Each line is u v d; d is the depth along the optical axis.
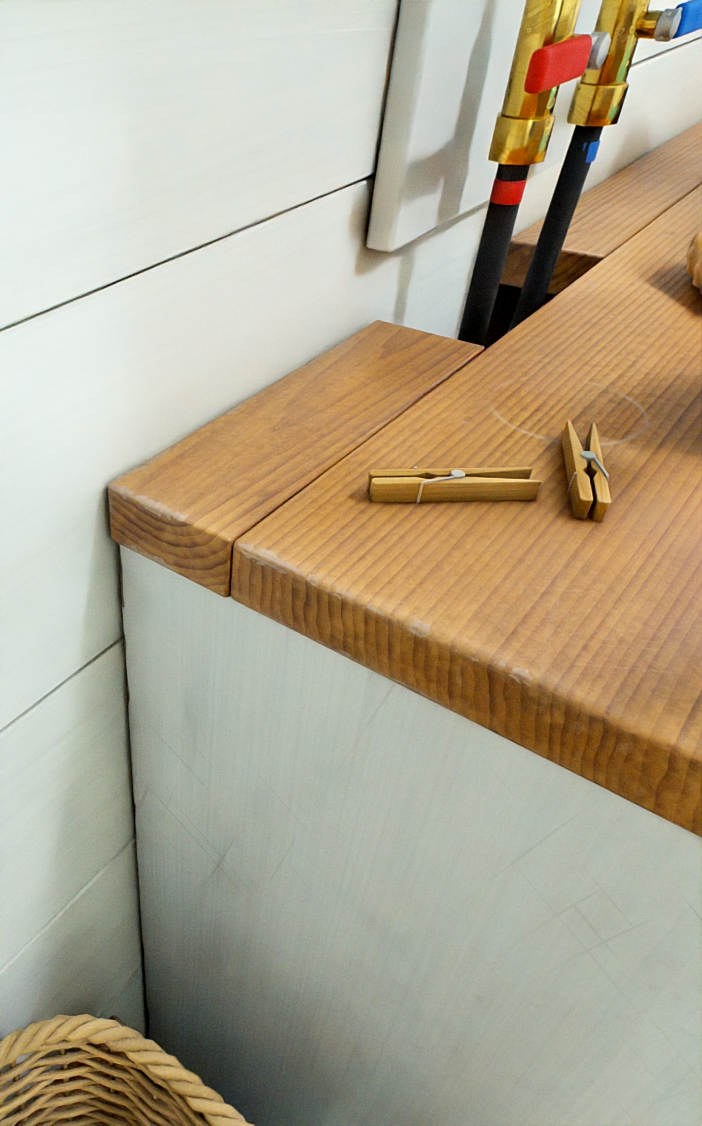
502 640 0.290
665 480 0.364
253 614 0.363
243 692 0.398
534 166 0.568
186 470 0.388
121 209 0.319
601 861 0.299
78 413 0.353
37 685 0.416
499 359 0.467
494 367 0.459
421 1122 0.502
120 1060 0.469
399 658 0.311
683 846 0.272
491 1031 0.402
